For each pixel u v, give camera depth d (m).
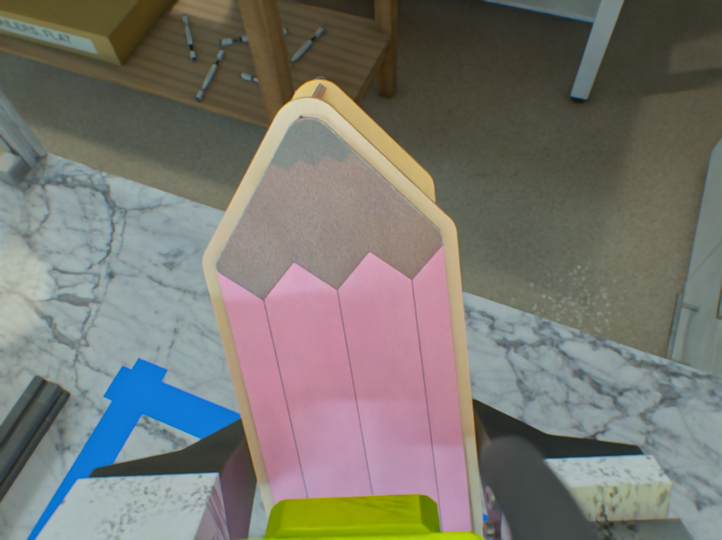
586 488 0.147
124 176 1.696
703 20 1.867
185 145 1.738
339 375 0.183
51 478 0.400
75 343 0.446
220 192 1.651
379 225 0.166
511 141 1.681
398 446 0.193
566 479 0.149
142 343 0.443
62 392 0.419
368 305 0.175
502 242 1.528
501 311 0.440
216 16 1.665
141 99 1.834
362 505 0.128
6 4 1.595
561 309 1.433
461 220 1.566
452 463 0.195
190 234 0.487
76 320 0.455
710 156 1.621
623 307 1.427
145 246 0.483
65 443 0.411
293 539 0.123
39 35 1.613
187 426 0.411
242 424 0.205
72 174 0.523
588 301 1.439
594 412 0.402
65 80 1.891
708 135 1.655
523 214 1.565
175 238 0.485
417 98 1.776
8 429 0.397
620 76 1.775
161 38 1.634
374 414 0.188
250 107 1.496
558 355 0.422
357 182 0.162
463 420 0.191
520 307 1.441
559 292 1.454
